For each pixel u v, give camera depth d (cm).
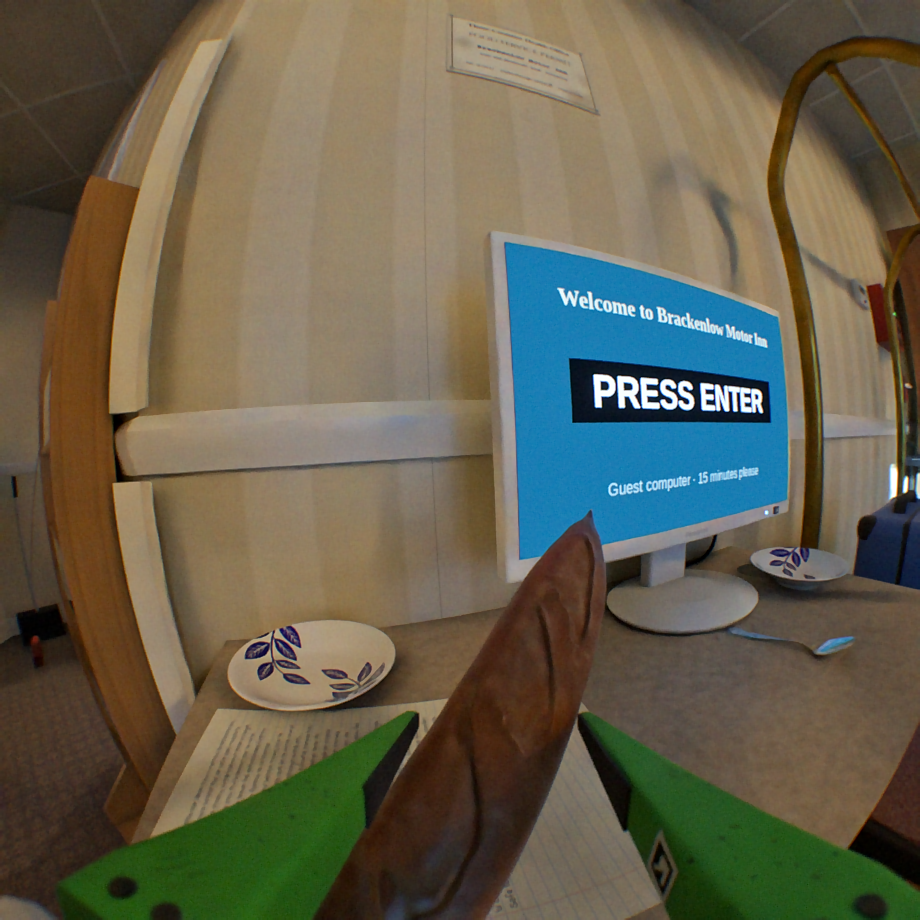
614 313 35.3
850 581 36.0
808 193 77.5
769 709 20.2
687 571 48.8
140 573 31.9
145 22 47.3
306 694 26.4
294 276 36.6
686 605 37.7
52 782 45.3
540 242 32.5
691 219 55.7
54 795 41.7
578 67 47.2
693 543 56.9
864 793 9.4
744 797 13.5
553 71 45.6
